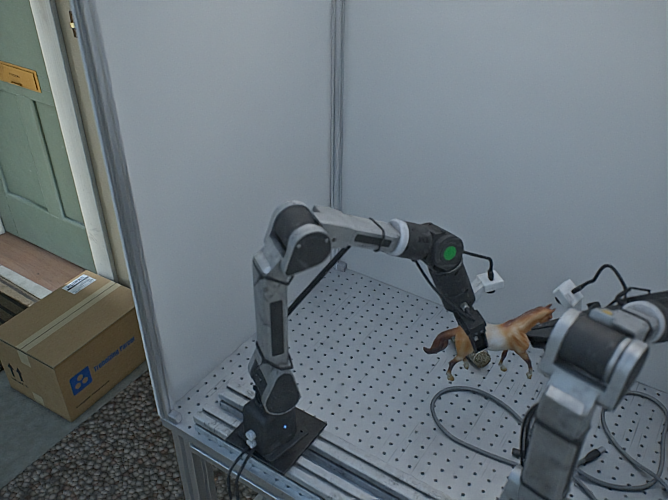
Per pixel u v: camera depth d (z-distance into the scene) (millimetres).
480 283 1111
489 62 1166
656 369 1274
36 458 2032
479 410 1247
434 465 1142
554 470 773
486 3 1119
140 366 2366
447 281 1065
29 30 2234
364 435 1195
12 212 2959
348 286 1565
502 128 1213
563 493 805
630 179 1125
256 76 1145
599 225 1197
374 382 1305
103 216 2251
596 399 709
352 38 1300
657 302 877
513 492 858
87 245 2728
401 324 1452
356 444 1178
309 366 1341
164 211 1057
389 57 1274
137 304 1070
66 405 2104
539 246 1289
